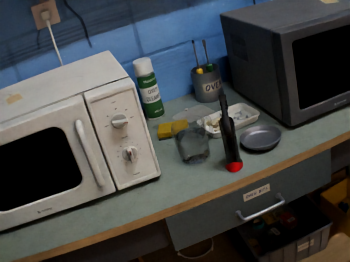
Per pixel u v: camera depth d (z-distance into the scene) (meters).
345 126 0.956
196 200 0.862
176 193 0.887
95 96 0.816
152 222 0.849
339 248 1.265
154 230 0.882
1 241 0.851
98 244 0.852
